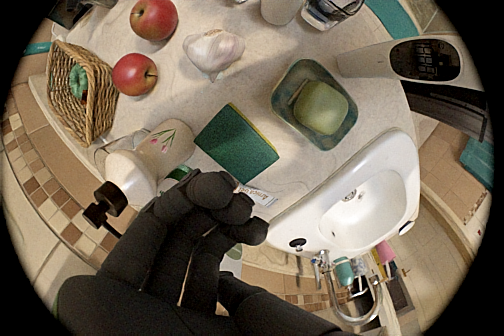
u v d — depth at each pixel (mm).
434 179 678
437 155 706
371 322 296
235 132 170
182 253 54
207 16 120
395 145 166
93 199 156
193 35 104
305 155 215
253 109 185
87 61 90
